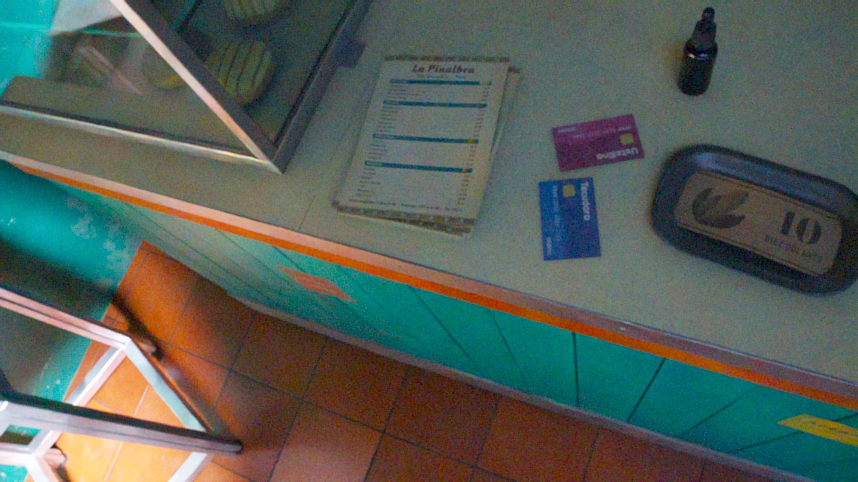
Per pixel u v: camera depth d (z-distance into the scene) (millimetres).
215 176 691
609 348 666
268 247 819
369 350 1536
